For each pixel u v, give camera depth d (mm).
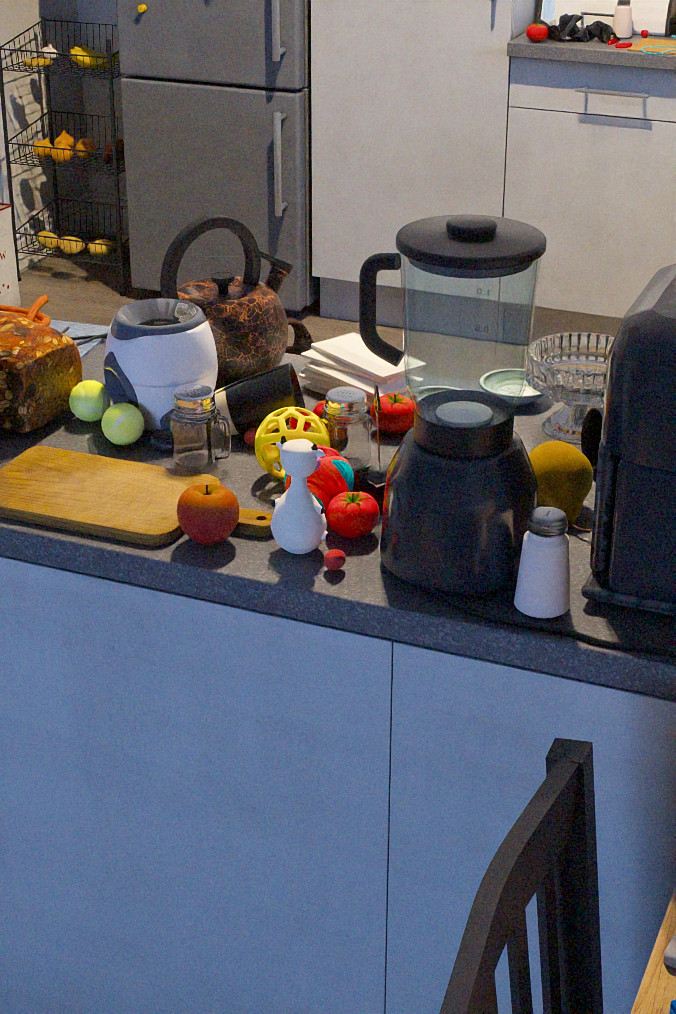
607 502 1648
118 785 1925
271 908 1912
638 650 1588
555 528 1602
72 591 1824
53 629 1860
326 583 1711
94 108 5689
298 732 1782
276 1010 1982
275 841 1864
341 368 2136
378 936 1864
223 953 1976
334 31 4613
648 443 1559
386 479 1700
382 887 1829
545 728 1652
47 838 2012
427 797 1749
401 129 4659
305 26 4668
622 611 1659
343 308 5050
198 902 1955
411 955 1856
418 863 1794
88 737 1911
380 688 1712
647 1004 1386
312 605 1701
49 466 1933
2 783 2002
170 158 4945
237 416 2012
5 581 1858
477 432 1625
